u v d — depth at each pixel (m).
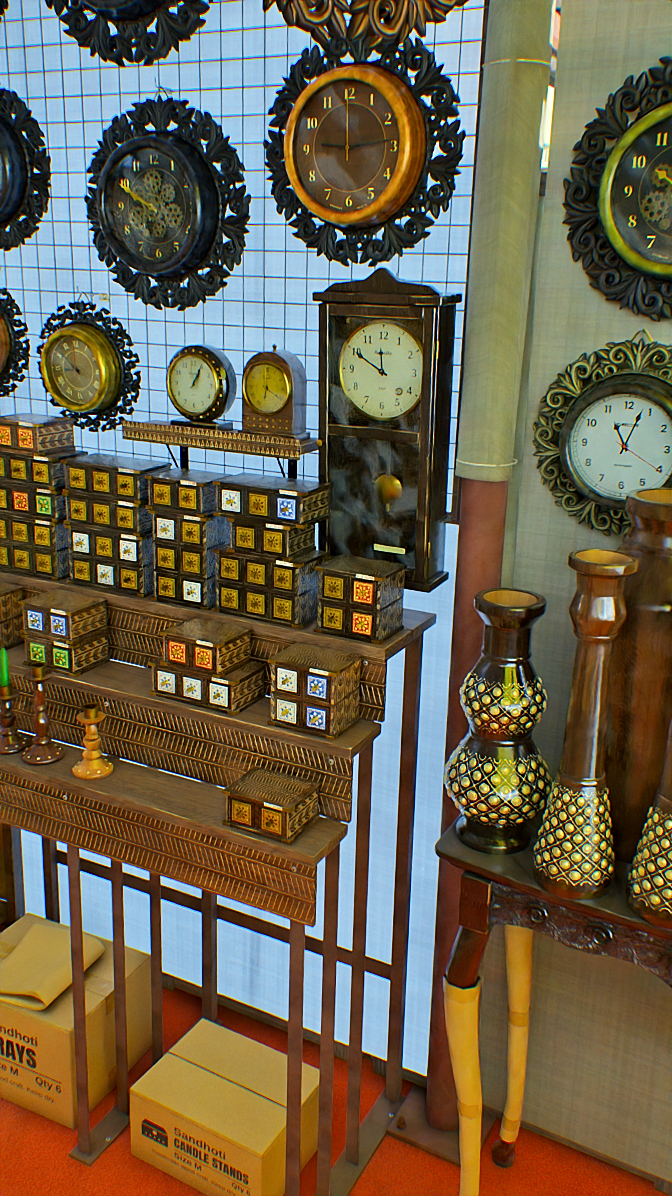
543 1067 2.341
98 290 2.417
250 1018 2.783
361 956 2.197
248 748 2.020
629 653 1.715
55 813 2.125
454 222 1.997
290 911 1.897
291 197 2.091
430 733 2.288
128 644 2.274
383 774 2.371
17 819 2.182
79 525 2.275
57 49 2.314
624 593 1.702
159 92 2.207
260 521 2.050
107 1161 2.345
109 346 2.370
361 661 2.006
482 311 1.921
